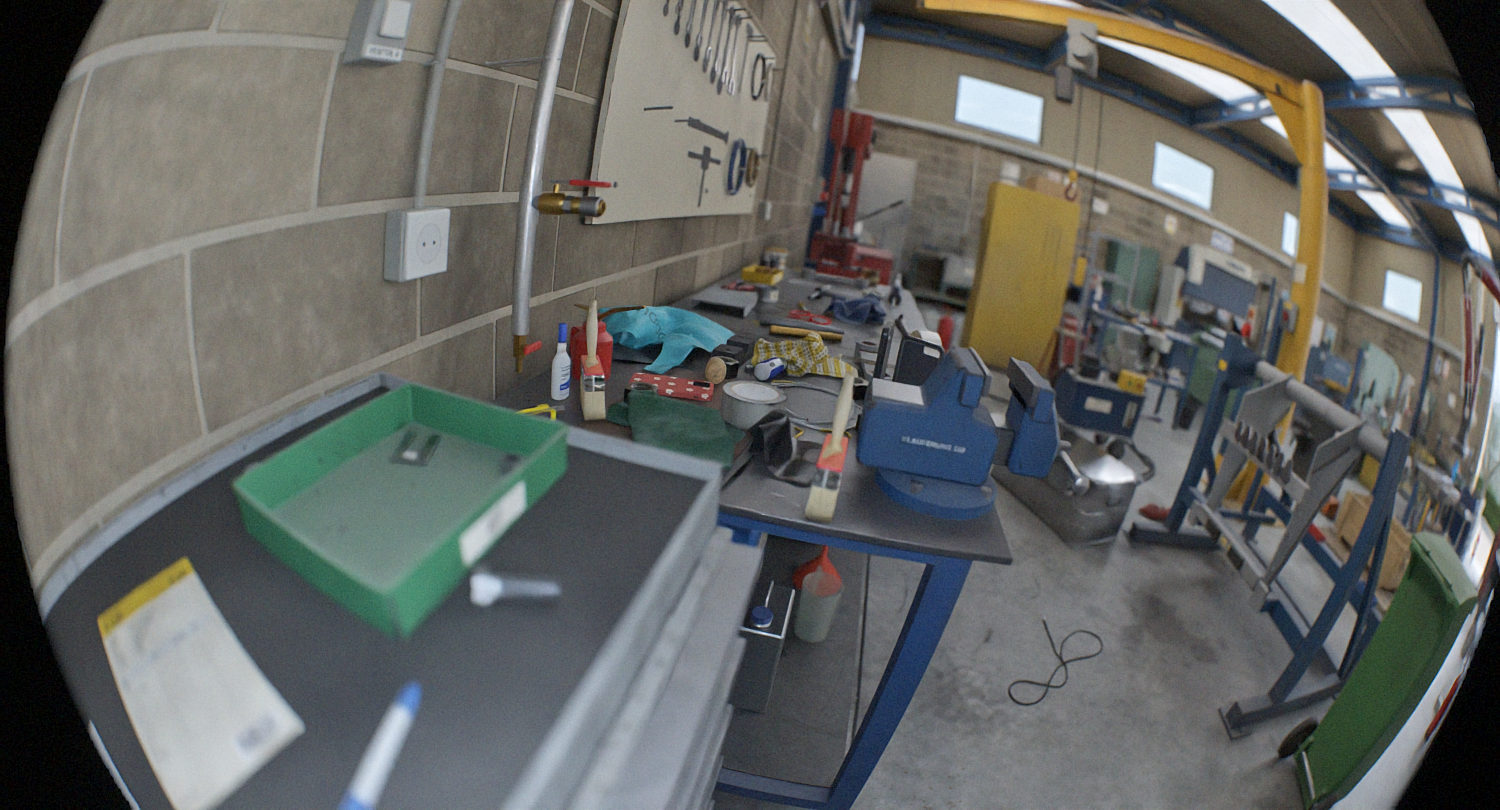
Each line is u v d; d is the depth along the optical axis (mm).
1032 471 738
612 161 1133
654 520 456
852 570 1756
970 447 740
